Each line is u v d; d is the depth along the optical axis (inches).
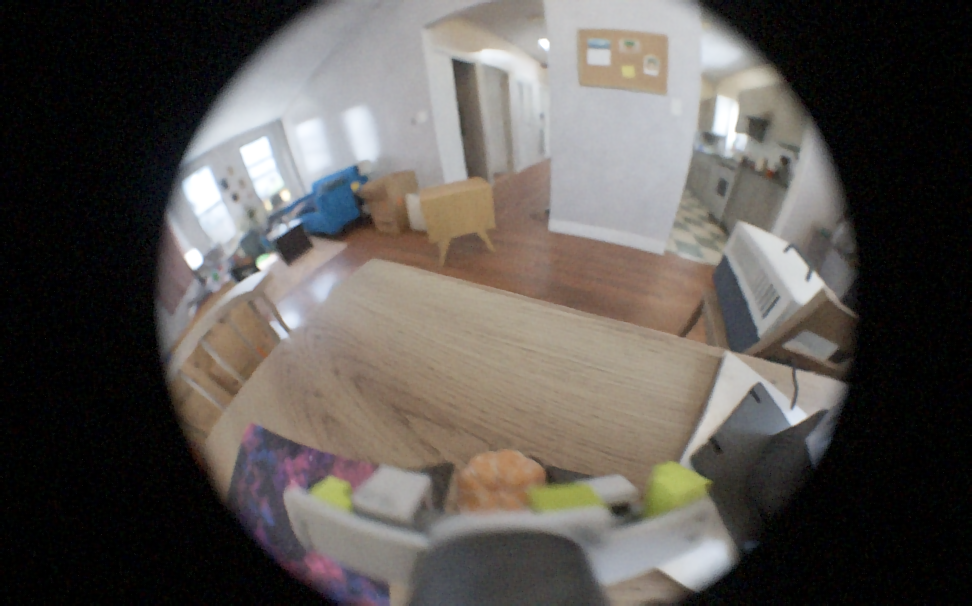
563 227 75.83
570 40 33.16
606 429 5.95
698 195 116.33
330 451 5.38
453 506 4.52
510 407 6.90
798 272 11.19
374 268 14.20
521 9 51.35
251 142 79.65
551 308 10.14
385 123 72.43
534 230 79.68
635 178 53.80
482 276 61.01
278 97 59.42
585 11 24.97
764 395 4.39
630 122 43.68
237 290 8.39
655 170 49.22
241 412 5.56
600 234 71.03
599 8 22.95
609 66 34.75
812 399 3.55
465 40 64.53
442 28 50.94
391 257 74.58
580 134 52.41
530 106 148.98
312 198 97.69
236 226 92.18
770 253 13.90
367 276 13.53
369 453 5.57
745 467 3.04
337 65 52.90
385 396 7.27
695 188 117.17
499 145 146.43
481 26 66.22
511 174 156.13
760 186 46.40
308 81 61.39
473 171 128.77
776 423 3.46
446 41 57.02
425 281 12.43
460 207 55.96
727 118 78.40
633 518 2.13
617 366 7.60
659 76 30.72
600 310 48.42
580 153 56.43
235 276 55.87
